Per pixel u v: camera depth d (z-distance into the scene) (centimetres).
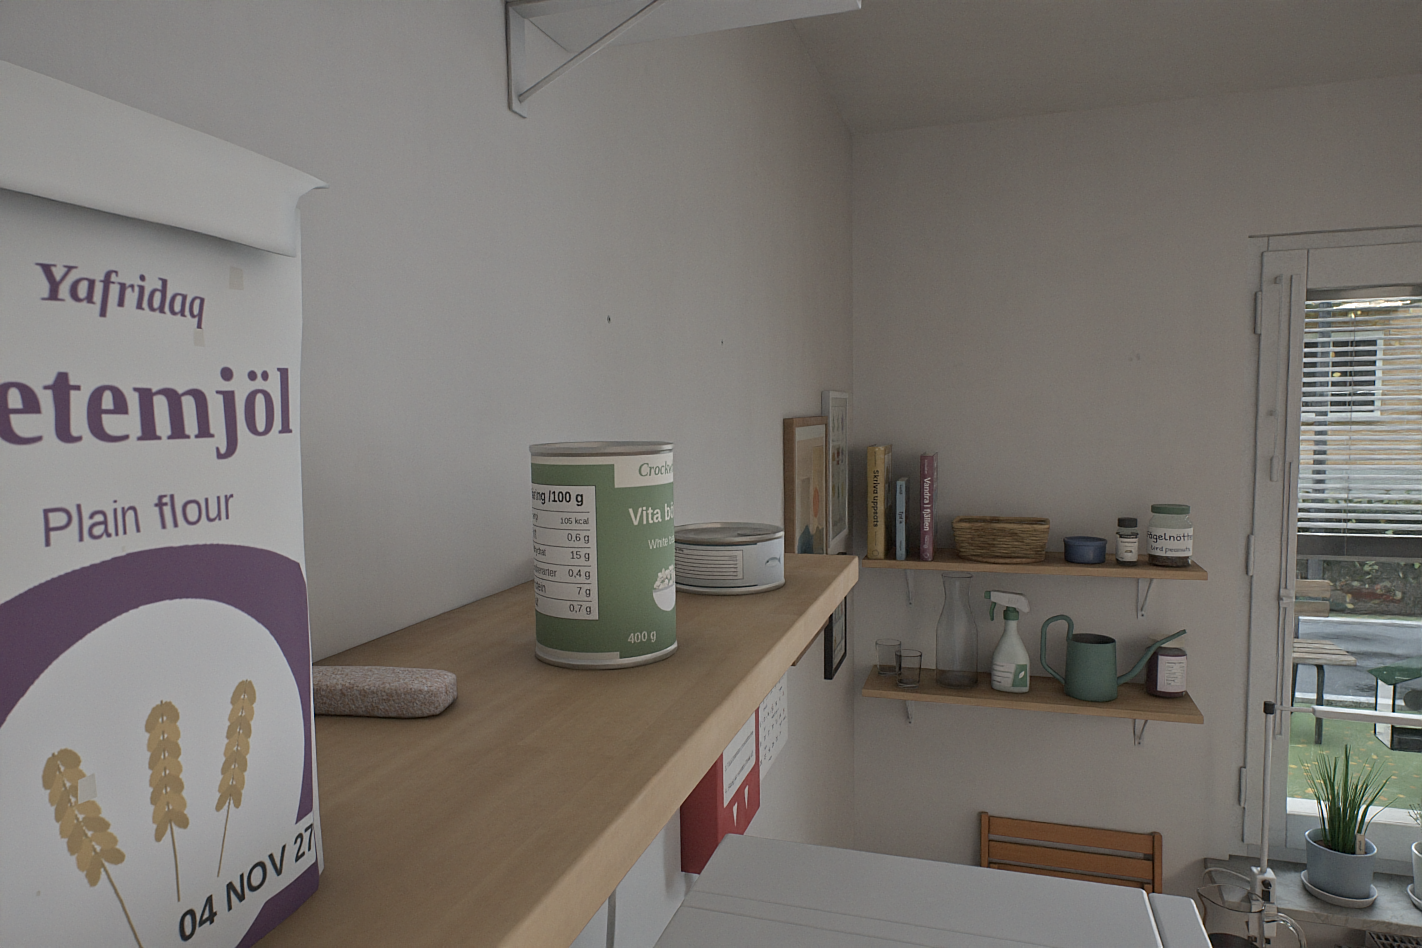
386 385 52.7
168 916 19.6
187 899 20.0
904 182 215.6
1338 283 191.7
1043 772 216.8
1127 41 164.4
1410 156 184.7
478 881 24.6
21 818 16.6
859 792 231.2
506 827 27.8
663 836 97.7
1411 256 187.4
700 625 53.3
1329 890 187.6
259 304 22.1
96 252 17.9
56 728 17.2
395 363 53.4
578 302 76.7
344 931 22.4
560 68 64.8
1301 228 191.5
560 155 73.3
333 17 48.2
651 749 34.0
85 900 17.8
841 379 206.7
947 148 212.0
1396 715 177.2
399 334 53.8
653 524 45.2
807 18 152.5
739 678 42.7
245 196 20.6
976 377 214.2
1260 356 197.3
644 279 90.9
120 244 18.4
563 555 44.4
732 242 120.9
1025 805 218.7
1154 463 203.9
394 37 53.1
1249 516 201.6
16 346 16.6
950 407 216.5
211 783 20.7
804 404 167.2
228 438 21.2
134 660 18.8
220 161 19.9
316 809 25.1
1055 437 209.9
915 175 214.7
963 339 214.4
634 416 88.8
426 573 56.5
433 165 56.8
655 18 67.9
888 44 164.0
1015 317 210.4
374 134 51.4
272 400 22.6
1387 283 189.1
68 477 17.5
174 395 19.8
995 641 217.8
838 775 208.0
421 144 55.6
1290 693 200.9
